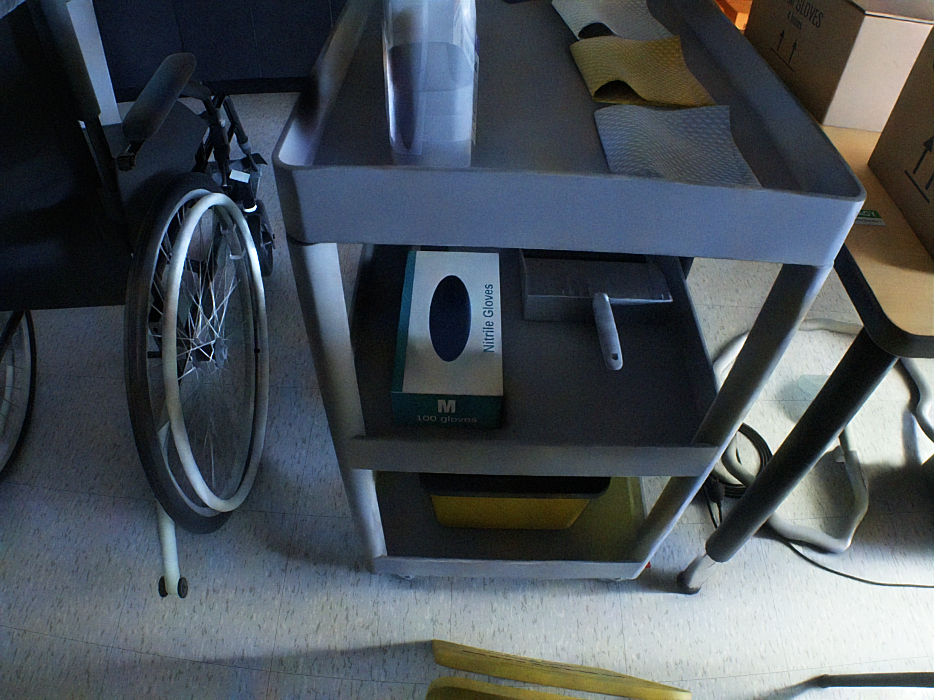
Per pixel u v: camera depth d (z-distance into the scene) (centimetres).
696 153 52.6
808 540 110.4
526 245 46.7
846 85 65.8
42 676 92.1
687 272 121.5
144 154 87.4
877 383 58.7
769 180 51.6
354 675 96.9
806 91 72.6
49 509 114.3
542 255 94.3
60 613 100.1
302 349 144.5
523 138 54.5
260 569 109.0
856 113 68.6
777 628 100.9
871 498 117.9
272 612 103.7
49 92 70.7
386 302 88.3
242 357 142.6
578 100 59.9
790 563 109.3
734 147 54.1
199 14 199.3
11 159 77.1
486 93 60.4
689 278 162.7
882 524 113.7
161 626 100.5
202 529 92.6
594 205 43.6
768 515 81.5
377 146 53.3
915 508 115.7
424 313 77.9
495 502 92.0
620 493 105.9
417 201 44.0
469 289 80.8
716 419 64.5
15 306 99.0
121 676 93.7
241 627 101.5
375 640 101.1
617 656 99.1
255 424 128.0
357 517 82.4
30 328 128.6
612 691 42.2
